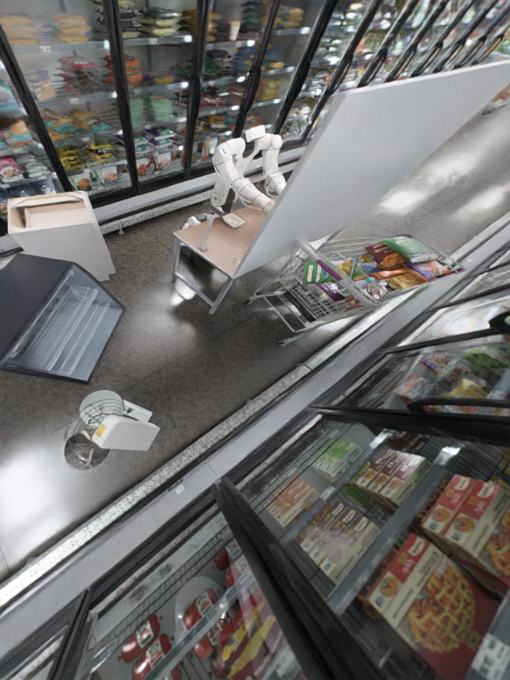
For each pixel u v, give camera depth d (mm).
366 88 613
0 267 2305
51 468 1517
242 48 2204
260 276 2512
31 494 1441
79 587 998
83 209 1948
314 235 1568
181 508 1144
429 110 863
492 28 3512
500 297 1297
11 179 1840
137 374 1878
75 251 1881
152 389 1815
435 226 3103
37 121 1562
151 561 941
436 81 723
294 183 824
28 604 1004
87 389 1801
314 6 1936
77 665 672
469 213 3297
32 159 2147
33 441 1598
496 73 879
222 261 1555
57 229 1621
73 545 1181
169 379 1863
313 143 694
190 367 1923
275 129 2925
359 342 1786
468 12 2961
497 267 1803
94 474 1506
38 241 1681
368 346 1704
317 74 2540
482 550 531
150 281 2429
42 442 1596
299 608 499
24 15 1329
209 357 1977
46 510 1401
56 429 1643
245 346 2044
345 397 1257
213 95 2126
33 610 980
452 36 3195
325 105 3025
